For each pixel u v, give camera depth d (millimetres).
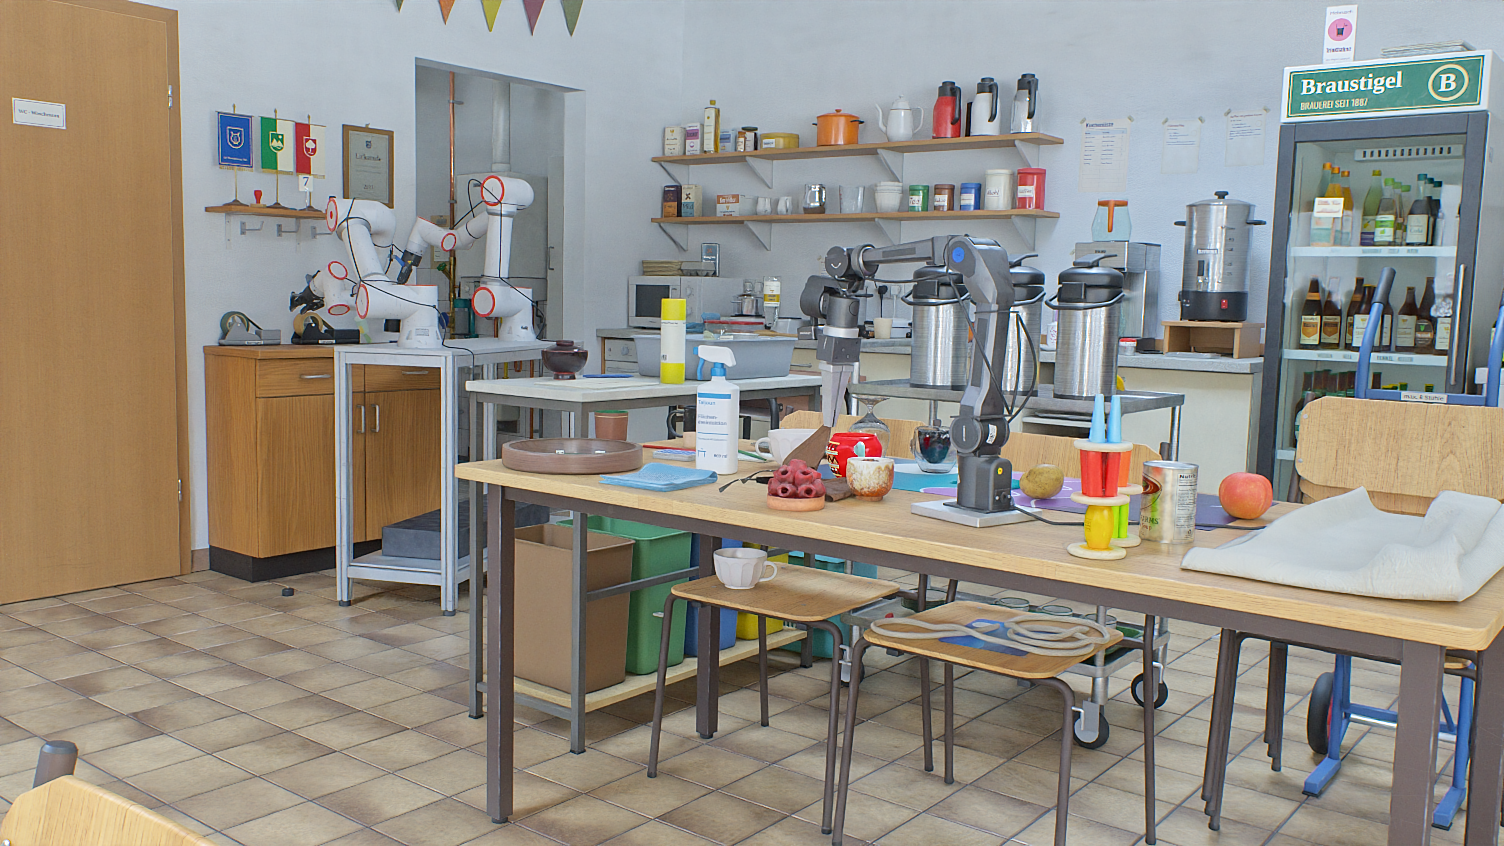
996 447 2039
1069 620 2550
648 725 3181
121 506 4457
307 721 3148
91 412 4349
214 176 4657
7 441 4146
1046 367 5066
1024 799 2770
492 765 2562
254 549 4547
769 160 6261
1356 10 4146
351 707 3266
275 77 4814
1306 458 2813
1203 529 1979
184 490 4652
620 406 2983
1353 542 1864
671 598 2814
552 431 7409
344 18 5024
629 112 6330
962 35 5599
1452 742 2929
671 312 3170
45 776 738
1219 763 2597
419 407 5014
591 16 6071
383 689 3410
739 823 2605
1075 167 5316
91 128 4270
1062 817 2209
